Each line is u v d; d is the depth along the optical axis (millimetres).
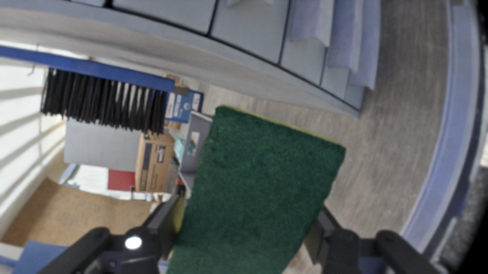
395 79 210
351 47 170
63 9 91
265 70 163
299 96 244
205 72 262
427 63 158
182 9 123
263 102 539
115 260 59
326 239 57
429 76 156
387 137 216
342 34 181
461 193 170
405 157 183
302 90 191
